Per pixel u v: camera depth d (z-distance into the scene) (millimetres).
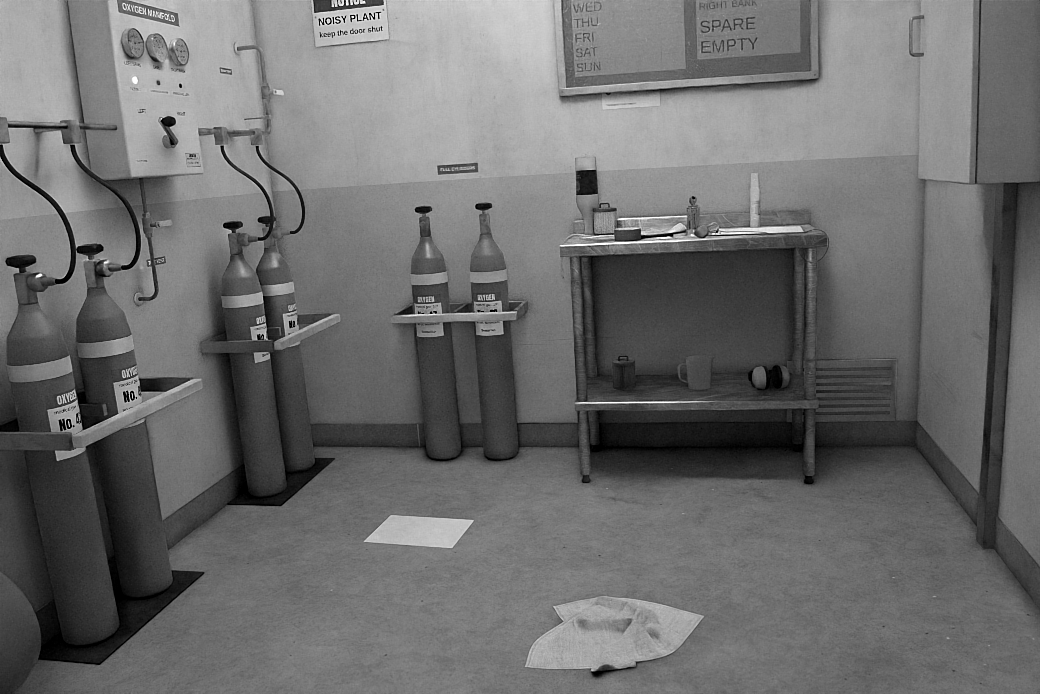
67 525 2038
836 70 2951
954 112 2045
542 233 3266
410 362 3479
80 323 2191
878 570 2270
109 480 2268
